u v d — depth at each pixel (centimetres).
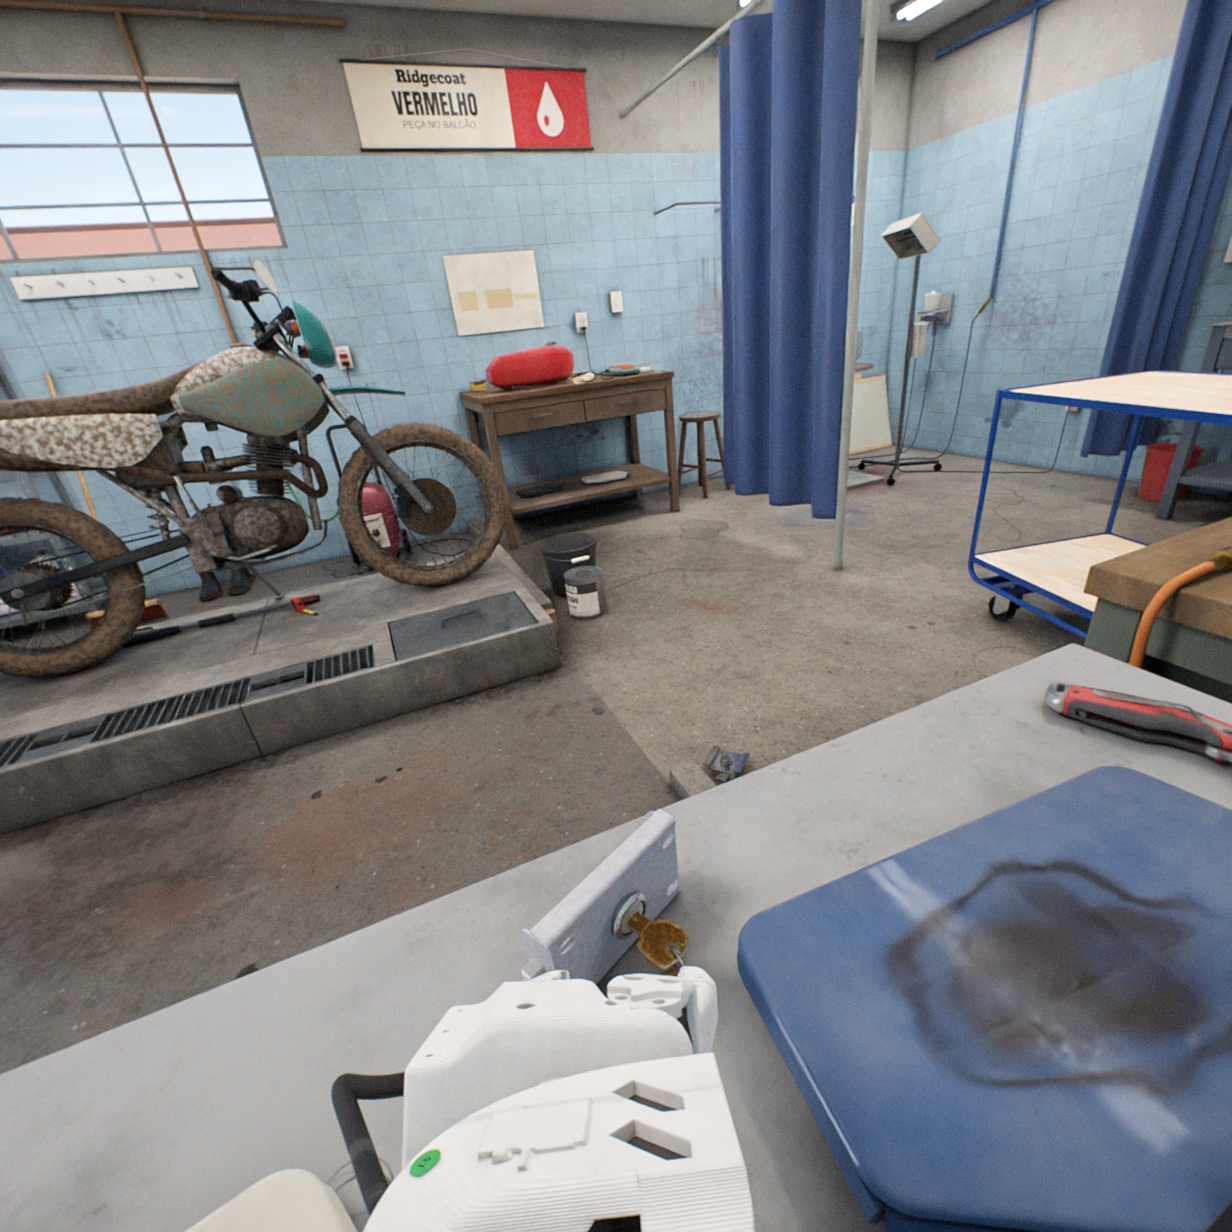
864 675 208.5
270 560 237.0
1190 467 323.2
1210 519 303.6
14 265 285.4
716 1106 11.1
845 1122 22.0
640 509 422.6
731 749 180.1
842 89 216.7
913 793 40.2
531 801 168.5
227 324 322.3
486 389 377.7
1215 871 29.5
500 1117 11.4
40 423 193.6
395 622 240.0
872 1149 21.2
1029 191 378.2
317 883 149.7
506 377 344.0
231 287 195.4
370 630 234.3
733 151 271.7
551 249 374.5
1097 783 35.4
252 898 147.5
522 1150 10.3
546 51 336.3
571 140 356.4
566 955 27.7
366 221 332.5
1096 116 338.0
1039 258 383.1
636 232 390.6
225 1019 30.9
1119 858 30.7
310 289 333.8
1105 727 43.4
